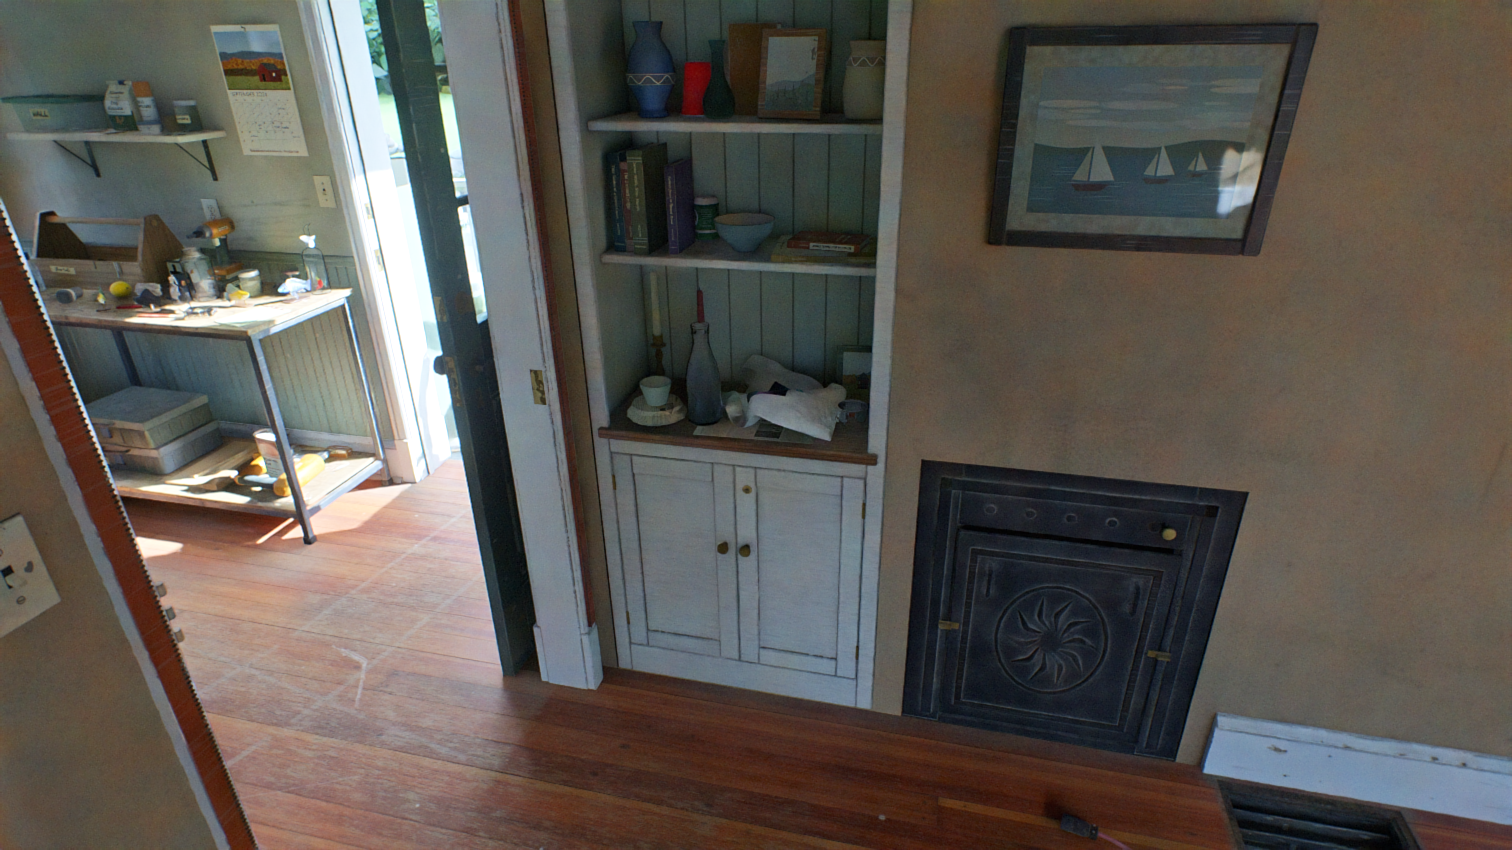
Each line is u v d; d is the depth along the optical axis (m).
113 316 2.862
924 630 2.147
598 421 2.118
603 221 2.041
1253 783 2.066
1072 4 1.491
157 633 1.019
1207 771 2.091
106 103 3.019
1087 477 1.864
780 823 1.978
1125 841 1.923
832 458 1.987
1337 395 1.662
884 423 1.928
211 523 3.239
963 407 1.863
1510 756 1.899
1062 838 1.932
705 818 1.993
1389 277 1.552
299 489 3.009
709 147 2.123
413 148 1.792
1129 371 1.741
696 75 1.945
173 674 1.046
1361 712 1.943
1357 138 1.473
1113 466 1.836
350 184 2.993
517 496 2.156
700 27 2.007
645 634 2.389
